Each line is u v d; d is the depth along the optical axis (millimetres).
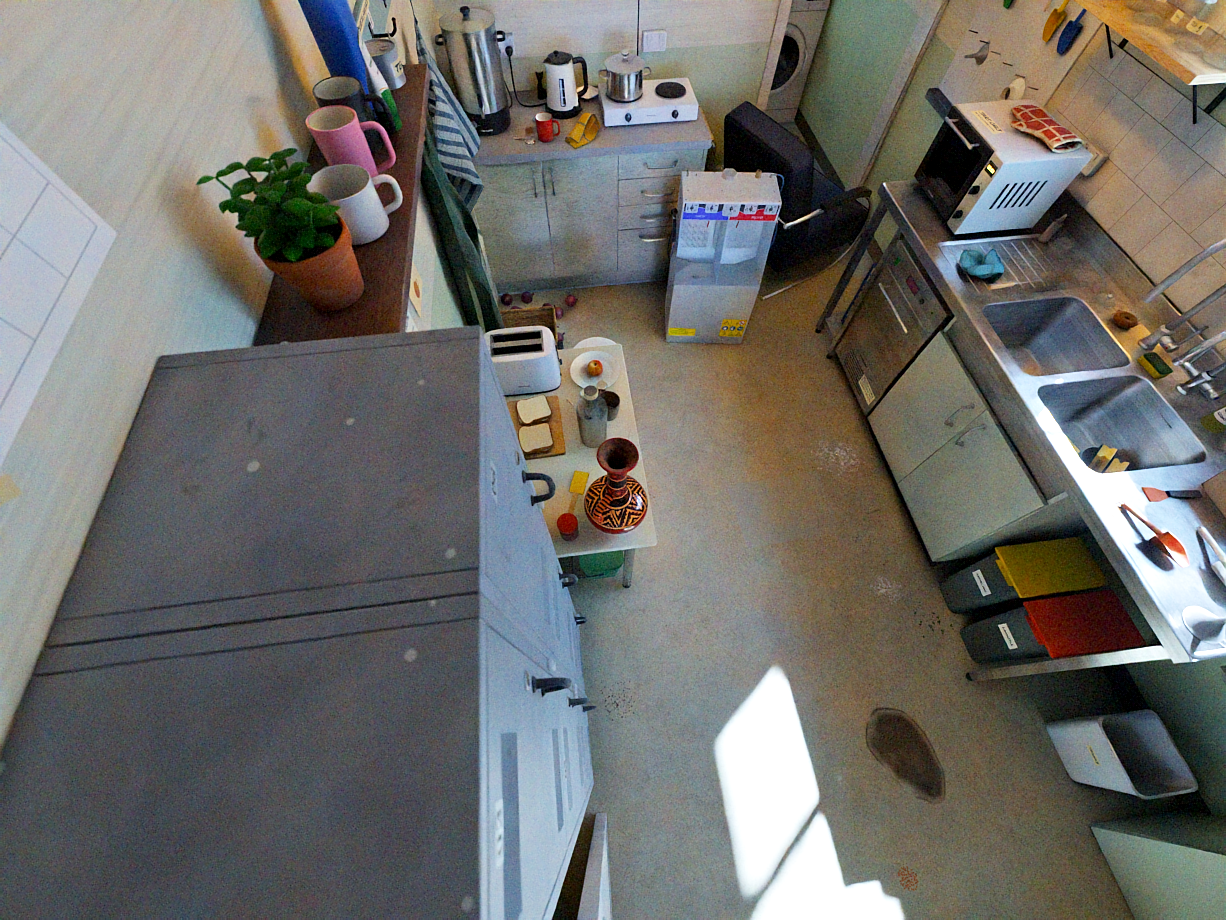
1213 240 1537
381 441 462
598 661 2051
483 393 505
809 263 3215
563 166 2364
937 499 2073
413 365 506
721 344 2882
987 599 1922
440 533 419
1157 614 1276
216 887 307
